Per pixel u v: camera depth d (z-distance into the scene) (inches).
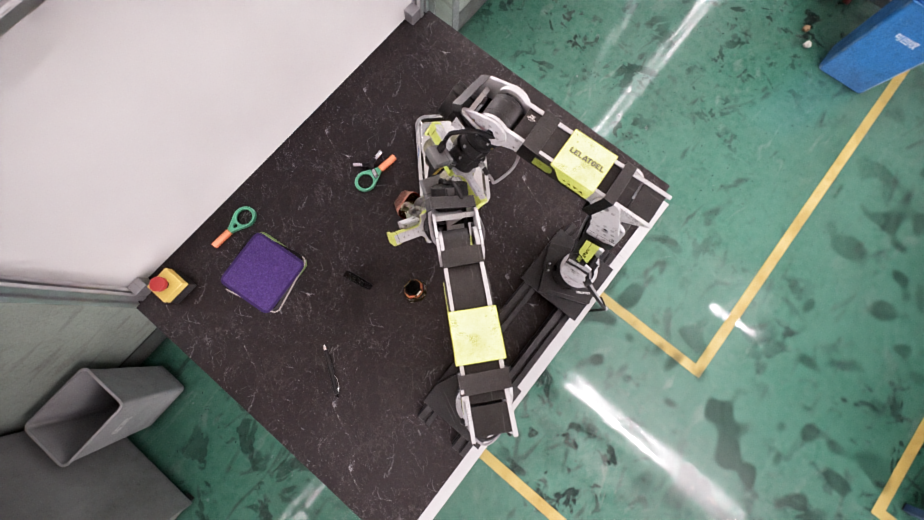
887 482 63.59
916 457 64.39
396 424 35.61
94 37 21.80
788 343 67.63
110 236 31.28
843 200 72.71
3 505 43.91
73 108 23.26
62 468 51.73
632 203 18.83
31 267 27.74
